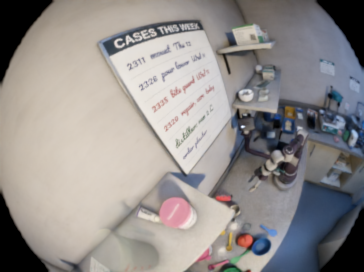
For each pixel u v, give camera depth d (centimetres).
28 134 9.9
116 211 31.5
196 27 35.8
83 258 17.8
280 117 100.4
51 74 12.0
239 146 92.6
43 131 13.8
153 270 17.0
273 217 47.3
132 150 33.0
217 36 47.5
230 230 54.2
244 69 76.5
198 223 26.0
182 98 40.3
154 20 25.2
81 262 15.3
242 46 38.7
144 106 31.6
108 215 29.4
